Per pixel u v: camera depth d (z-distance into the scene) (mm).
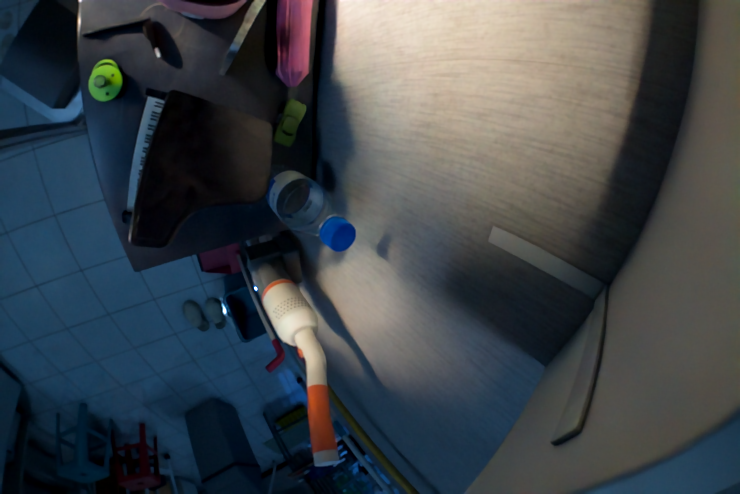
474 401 252
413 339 319
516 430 111
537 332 173
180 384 1216
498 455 101
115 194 196
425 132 214
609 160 106
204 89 223
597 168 113
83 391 677
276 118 307
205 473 975
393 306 336
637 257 87
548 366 160
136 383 963
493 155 169
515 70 133
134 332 898
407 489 406
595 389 59
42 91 214
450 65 170
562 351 147
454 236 222
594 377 64
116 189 195
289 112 293
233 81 242
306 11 216
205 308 1188
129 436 970
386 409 476
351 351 527
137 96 170
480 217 195
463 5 137
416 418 380
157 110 156
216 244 327
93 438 725
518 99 139
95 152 159
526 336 183
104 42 110
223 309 1277
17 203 313
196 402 1364
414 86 205
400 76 214
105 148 166
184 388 1250
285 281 464
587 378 66
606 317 94
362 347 468
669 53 54
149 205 130
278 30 221
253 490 1019
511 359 199
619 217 109
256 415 1930
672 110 66
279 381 1935
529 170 151
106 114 151
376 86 244
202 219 297
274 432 1972
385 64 223
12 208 297
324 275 518
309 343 368
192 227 290
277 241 575
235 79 242
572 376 91
